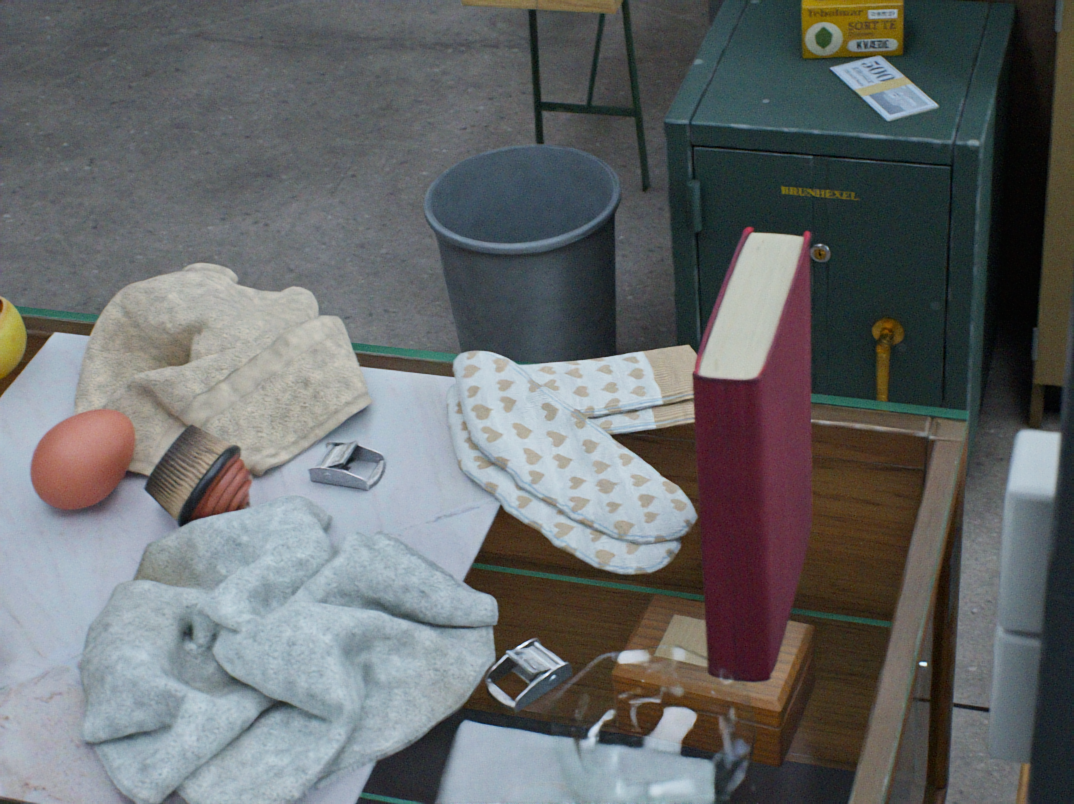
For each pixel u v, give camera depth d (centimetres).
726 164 247.5
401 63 382.7
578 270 271.1
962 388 257.4
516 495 128.8
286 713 114.1
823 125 241.5
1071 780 87.0
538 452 130.1
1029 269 288.9
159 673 112.9
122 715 112.7
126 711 112.6
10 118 379.3
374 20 399.1
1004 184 275.7
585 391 136.2
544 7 297.9
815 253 251.5
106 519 131.7
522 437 130.8
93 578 127.0
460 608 118.9
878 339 253.0
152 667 113.5
